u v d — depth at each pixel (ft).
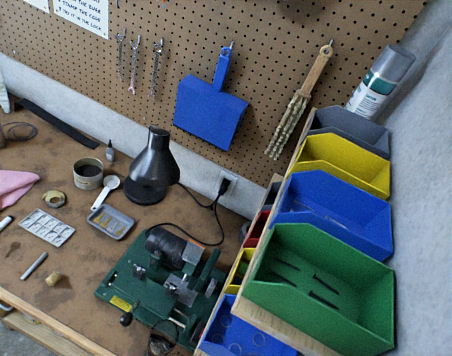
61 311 2.684
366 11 2.112
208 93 2.806
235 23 2.497
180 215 3.740
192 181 3.992
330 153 1.928
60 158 3.808
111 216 3.446
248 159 3.316
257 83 2.743
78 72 3.500
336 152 1.906
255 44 2.539
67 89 3.847
